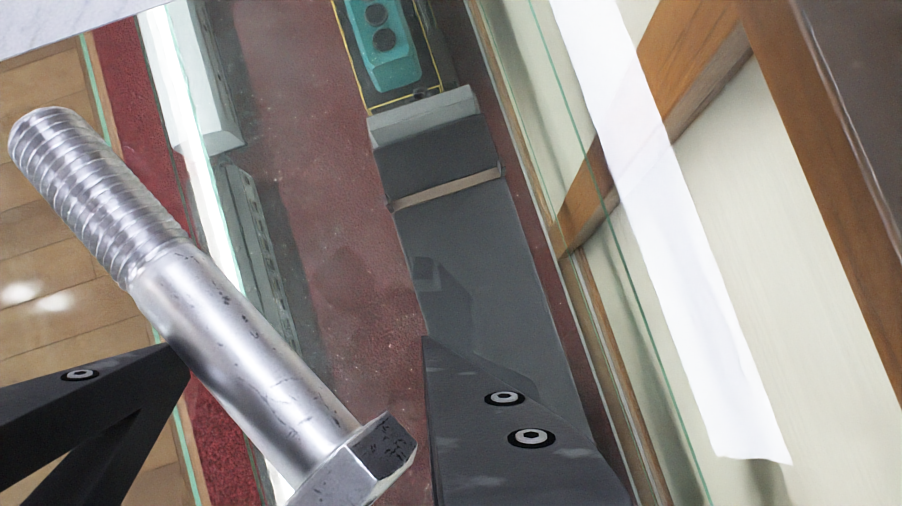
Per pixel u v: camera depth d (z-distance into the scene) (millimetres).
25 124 145
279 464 129
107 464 119
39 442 102
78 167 143
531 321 346
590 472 74
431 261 354
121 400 122
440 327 350
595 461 77
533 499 69
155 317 136
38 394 107
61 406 106
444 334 349
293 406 129
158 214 143
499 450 82
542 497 70
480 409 96
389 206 344
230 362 131
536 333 345
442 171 360
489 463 78
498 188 357
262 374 130
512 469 76
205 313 133
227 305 136
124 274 139
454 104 343
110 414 119
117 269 140
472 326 348
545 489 71
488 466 77
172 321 134
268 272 747
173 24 770
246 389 130
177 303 134
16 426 97
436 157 362
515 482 73
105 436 124
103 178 144
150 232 140
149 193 149
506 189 356
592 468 75
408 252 356
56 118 147
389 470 124
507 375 344
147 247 138
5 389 109
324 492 121
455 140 362
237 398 130
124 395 123
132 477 127
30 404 102
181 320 133
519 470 76
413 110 344
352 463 121
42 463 103
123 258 138
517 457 79
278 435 128
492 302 349
